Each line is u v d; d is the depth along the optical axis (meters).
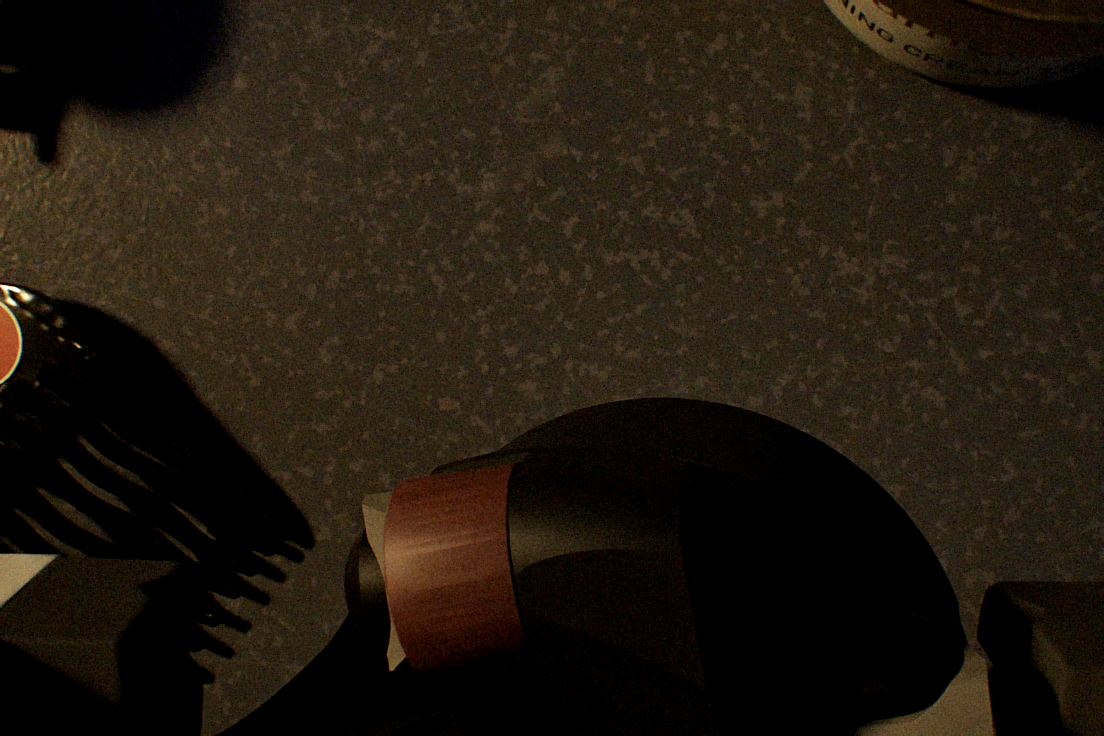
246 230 0.190
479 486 0.079
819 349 0.179
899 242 0.178
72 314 0.186
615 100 0.183
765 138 0.180
